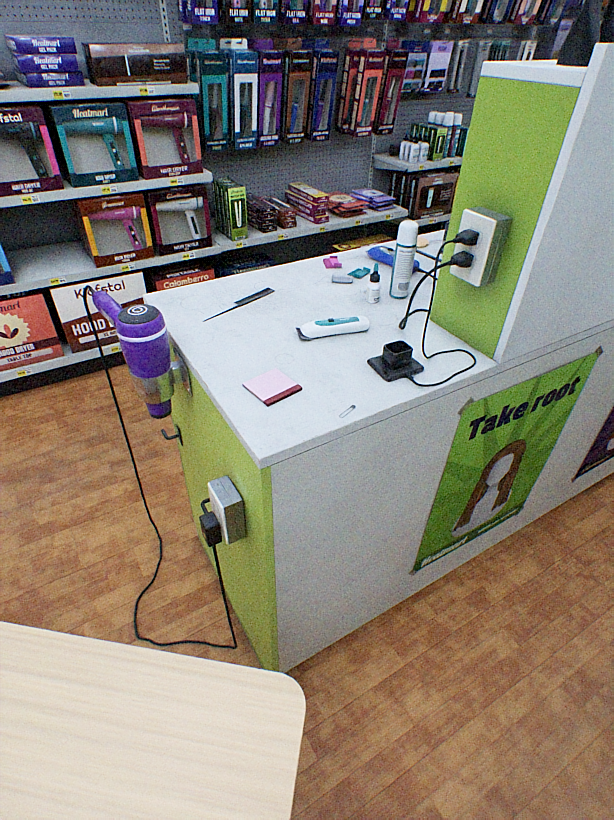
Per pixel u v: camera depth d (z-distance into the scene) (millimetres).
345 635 1318
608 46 601
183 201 2150
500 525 1475
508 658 1357
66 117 1775
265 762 419
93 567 1556
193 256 2294
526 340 913
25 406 2185
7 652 487
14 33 1851
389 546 1130
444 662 1345
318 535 925
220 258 2826
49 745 426
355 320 978
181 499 1782
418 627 1422
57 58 1734
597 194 766
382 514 1016
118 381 2347
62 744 427
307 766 1153
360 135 2603
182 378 975
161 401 950
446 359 921
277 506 798
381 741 1195
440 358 923
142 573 1543
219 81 2072
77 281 2118
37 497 1777
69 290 2092
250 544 950
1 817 388
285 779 410
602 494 1837
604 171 742
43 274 2051
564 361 1051
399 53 2399
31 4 1831
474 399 939
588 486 1751
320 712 1243
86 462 1920
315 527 902
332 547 983
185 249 2271
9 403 2200
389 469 922
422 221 2920
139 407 2194
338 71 2568
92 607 1452
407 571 1285
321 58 2224
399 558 1204
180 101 1935
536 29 3056
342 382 856
